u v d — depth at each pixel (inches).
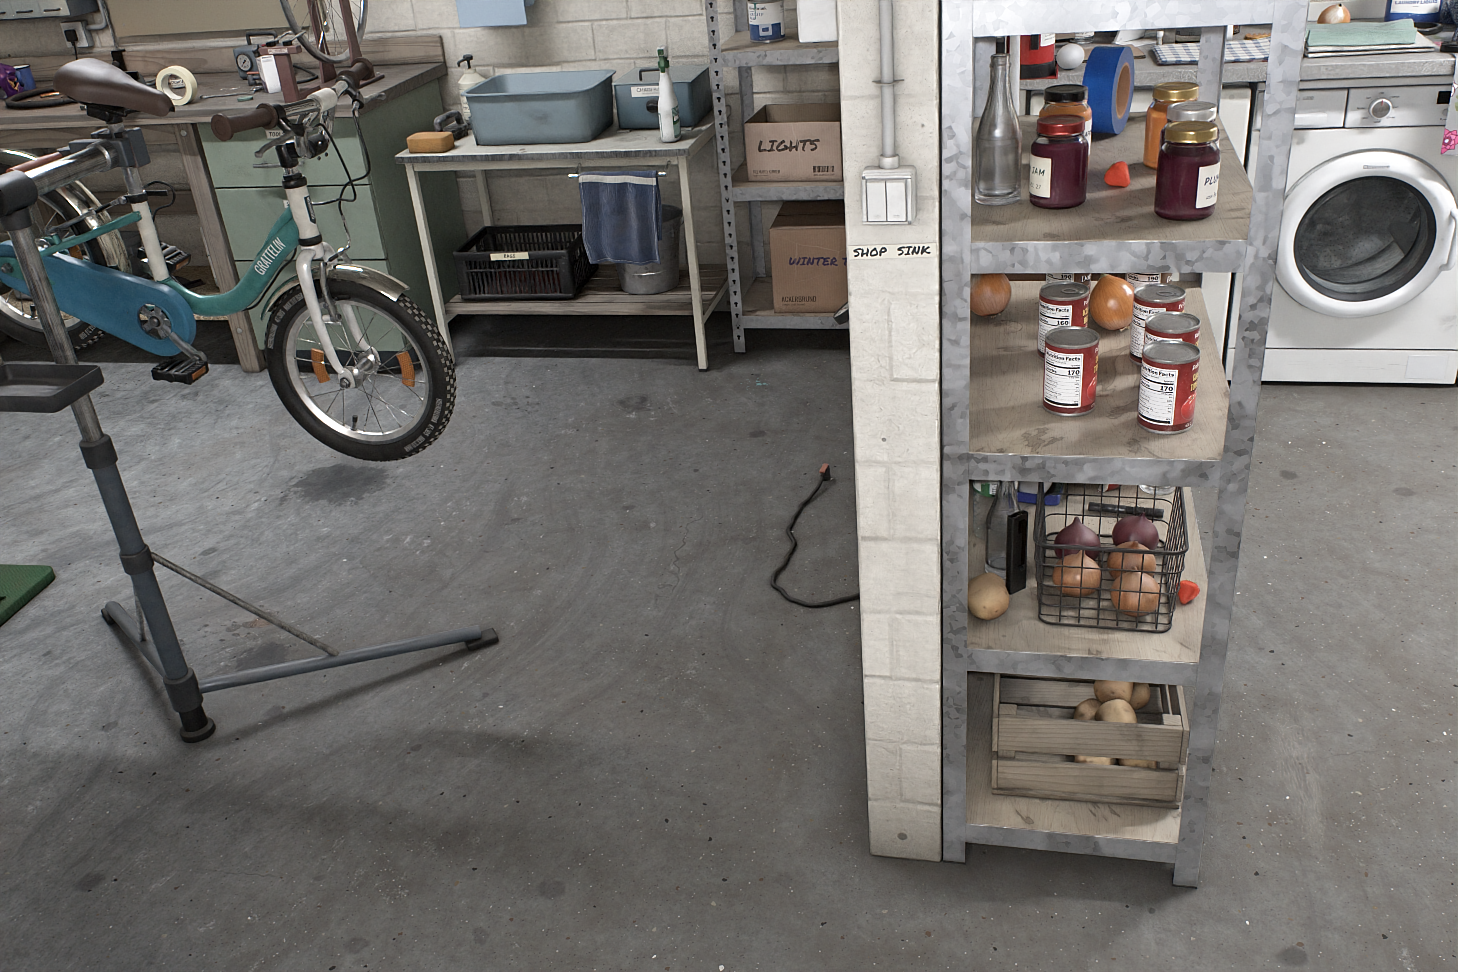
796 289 158.20
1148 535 80.04
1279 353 139.70
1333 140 128.04
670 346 167.11
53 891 87.34
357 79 90.46
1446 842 80.93
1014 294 88.92
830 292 157.53
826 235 154.11
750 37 149.84
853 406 68.41
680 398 152.03
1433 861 79.64
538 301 163.97
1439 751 88.27
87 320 96.49
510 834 88.59
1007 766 81.42
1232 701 94.77
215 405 162.08
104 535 133.13
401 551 124.98
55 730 103.67
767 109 159.56
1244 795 86.07
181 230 190.68
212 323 190.58
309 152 86.42
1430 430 129.52
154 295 94.08
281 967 79.74
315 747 98.92
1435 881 78.23
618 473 135.99
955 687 76.01
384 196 156.39
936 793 80.05
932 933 77.88
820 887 81.92
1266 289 60.68
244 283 93.65
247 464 145.67
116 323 96.11
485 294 165.27
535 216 176.60
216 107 151.93
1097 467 67.14
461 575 120.00
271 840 90.04
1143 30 140.81
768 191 151.89
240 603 98.74
